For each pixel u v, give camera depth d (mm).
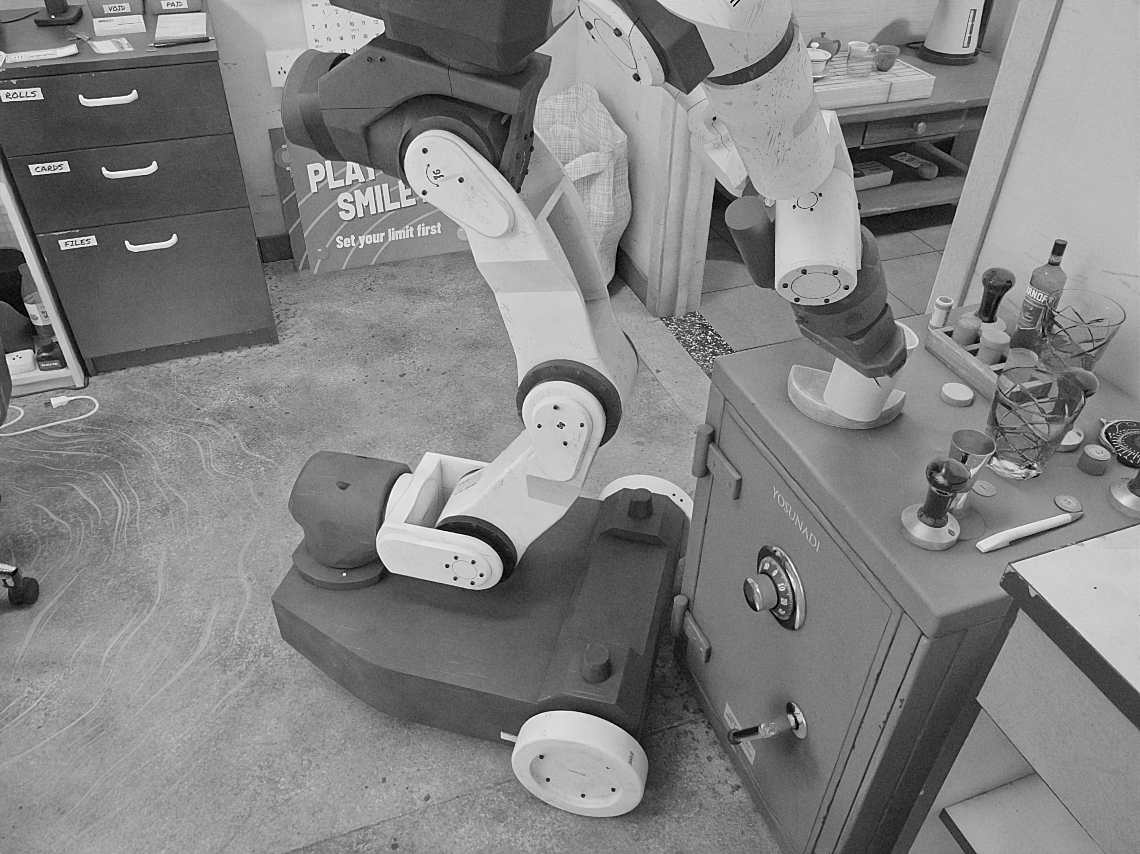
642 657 1378
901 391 1080
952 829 956
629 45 563
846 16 2925
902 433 1064
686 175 2270
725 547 1275
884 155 3111
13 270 2187
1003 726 791
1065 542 927
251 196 2606
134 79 1880
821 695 1100
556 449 1196
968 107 2618
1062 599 710
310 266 2666
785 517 1094
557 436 1182
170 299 2185
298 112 1041
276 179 2602
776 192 687
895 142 2646
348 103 1009
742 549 1225
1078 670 696
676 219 2338
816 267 718
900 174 2984
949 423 1080
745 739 1208
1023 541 928
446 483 1546
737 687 1336
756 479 1145
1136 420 1090
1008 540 916
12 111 1839
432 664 1389
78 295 2104
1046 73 1169
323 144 1061
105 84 1867
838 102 2501
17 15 2091
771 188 685
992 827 948
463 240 2791
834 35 2950
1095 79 1105
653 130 2300
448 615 1464
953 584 880
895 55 2586
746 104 602
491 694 1351
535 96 1029
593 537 1590
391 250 2728
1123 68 1068
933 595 869
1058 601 709
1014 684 767
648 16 546
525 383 1184
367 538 1442
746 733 1195
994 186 1274
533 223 1030
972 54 2853
